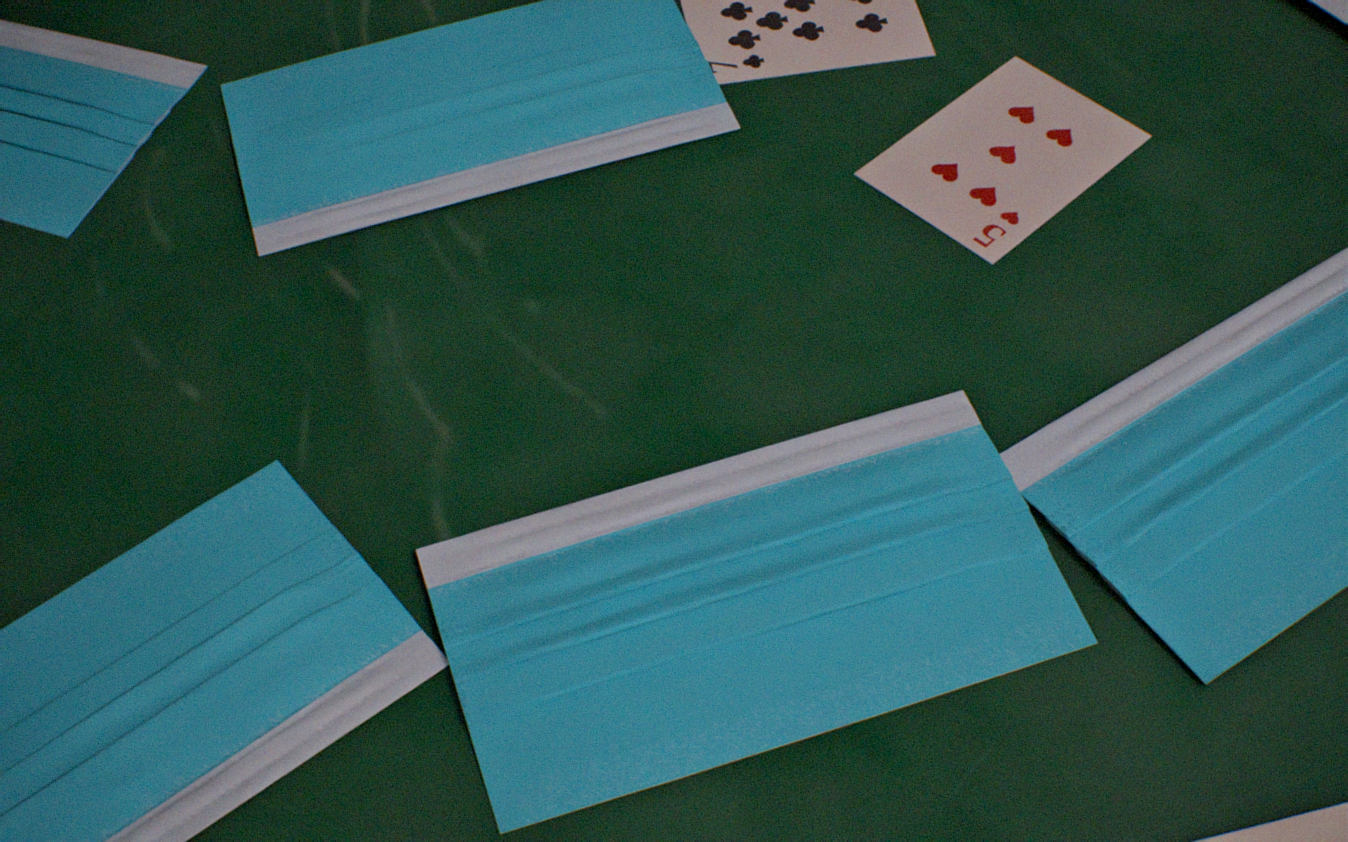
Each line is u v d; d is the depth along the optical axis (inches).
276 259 25.00
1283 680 20.10
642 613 20.79
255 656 20.72
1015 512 21.55
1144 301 23.72
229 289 24.69
